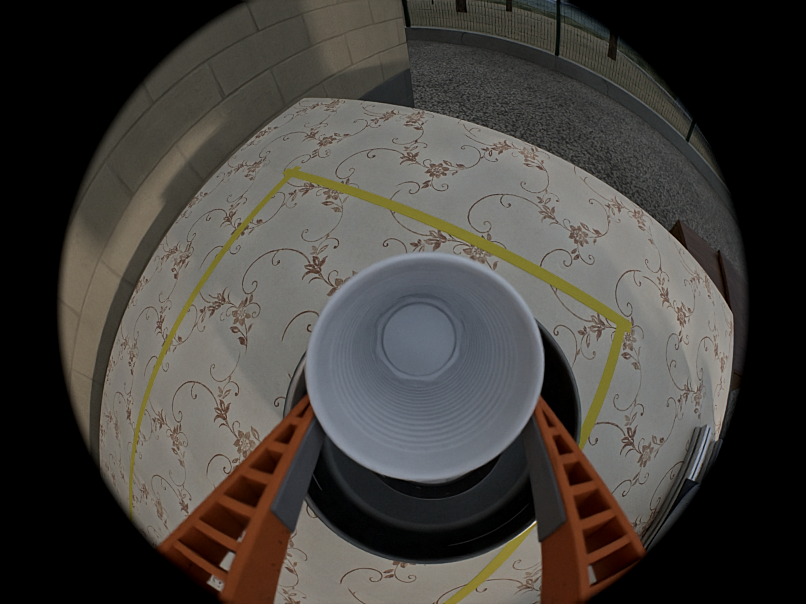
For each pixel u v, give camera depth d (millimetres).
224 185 485
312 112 550
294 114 562
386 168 432
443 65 2359
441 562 160
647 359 276
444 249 364
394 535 213
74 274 261
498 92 2012
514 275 342
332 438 80
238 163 510
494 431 87
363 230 388
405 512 253
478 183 402
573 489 51
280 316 354
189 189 624
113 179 311
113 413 316
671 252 327
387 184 417
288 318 351
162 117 363
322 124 516
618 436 249
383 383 137
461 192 398
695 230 1297
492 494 251
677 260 320
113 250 422
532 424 80
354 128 492
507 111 1858
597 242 348
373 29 777
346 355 107
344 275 365
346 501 242
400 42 974
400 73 1165
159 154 442
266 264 387
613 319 304
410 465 85
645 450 229
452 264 78
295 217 414
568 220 365
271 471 68
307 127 521
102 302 422
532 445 76
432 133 460
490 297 90
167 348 357
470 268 78
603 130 1773
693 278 302
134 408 320
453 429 102
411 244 372
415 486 251
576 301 320
